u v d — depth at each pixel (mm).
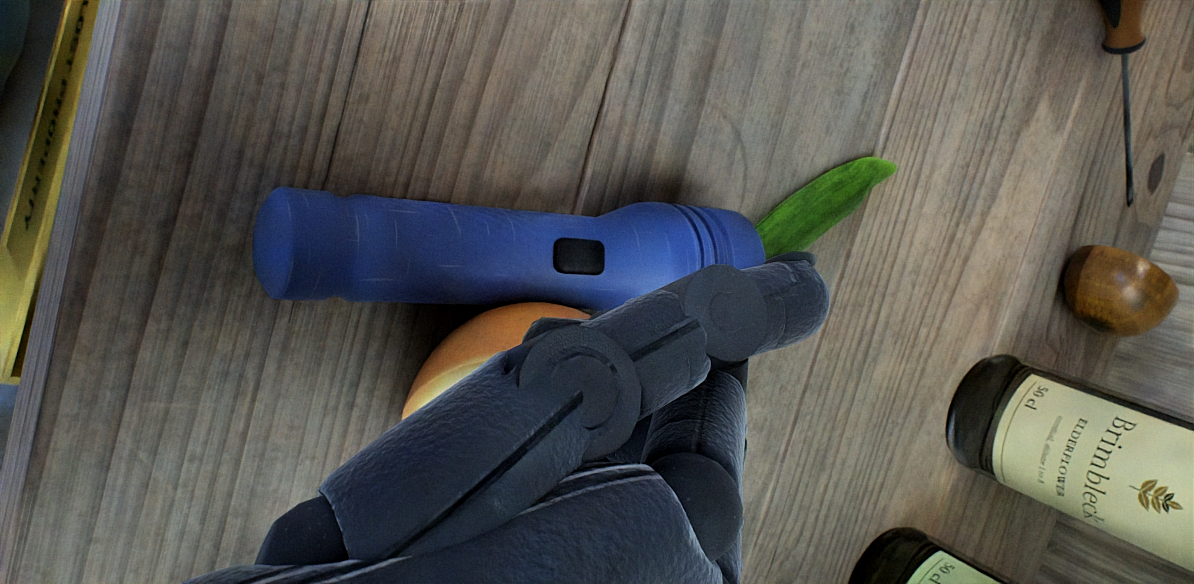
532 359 153
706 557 154
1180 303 600
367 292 259
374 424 303
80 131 251
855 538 486
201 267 258
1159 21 530
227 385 271
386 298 267
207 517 278
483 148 300
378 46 271
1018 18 451
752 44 355
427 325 304
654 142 340
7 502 258
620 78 324
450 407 149
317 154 269
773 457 428
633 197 341
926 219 450
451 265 267
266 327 273
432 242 264
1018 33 454
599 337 159
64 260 244
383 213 258
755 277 182
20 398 264
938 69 425
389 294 264
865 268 432
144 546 269
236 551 286
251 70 252
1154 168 573
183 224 252
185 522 274
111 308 247
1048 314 544
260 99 256
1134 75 530
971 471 539
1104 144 530
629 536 143
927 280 463
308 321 280
